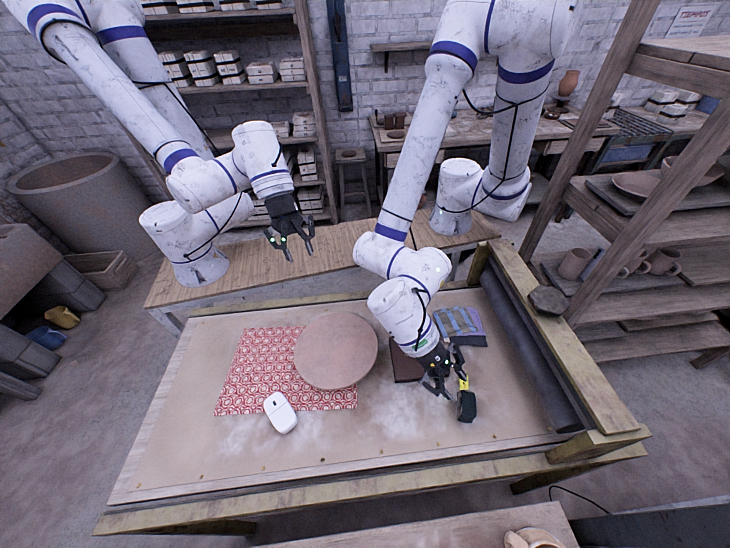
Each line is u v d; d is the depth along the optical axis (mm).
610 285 1137
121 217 2238
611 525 619
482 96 2397
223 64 1800
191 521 610
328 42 2026
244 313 993
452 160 1151
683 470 1291
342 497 631
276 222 711
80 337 1907
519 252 1301
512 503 1227
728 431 1395
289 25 1916
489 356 847
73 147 2327
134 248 2395
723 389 1537
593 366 606
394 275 680
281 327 938
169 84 849
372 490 638
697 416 1447
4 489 1320
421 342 605
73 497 1290
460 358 703
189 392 798
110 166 2131
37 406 1588
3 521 1238
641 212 726
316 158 2621
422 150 638
